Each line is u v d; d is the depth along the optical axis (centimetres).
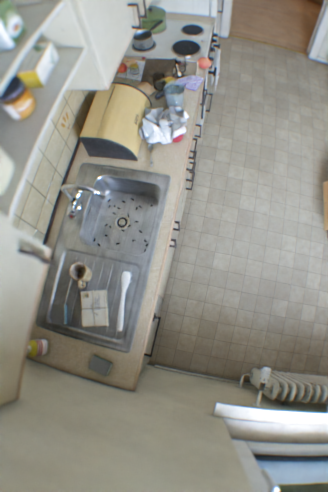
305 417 105.8
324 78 254.8
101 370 127.3
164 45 171.6
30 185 121.6
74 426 72.9
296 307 209.7
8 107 65.4
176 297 220.2
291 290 212.9
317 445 96.1
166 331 215.4
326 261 214.7
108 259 142.2
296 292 212.2
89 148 146.2
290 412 107.3
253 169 236.8
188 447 74.5
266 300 213.3
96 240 160.2
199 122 216.9
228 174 237.7
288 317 208.8
